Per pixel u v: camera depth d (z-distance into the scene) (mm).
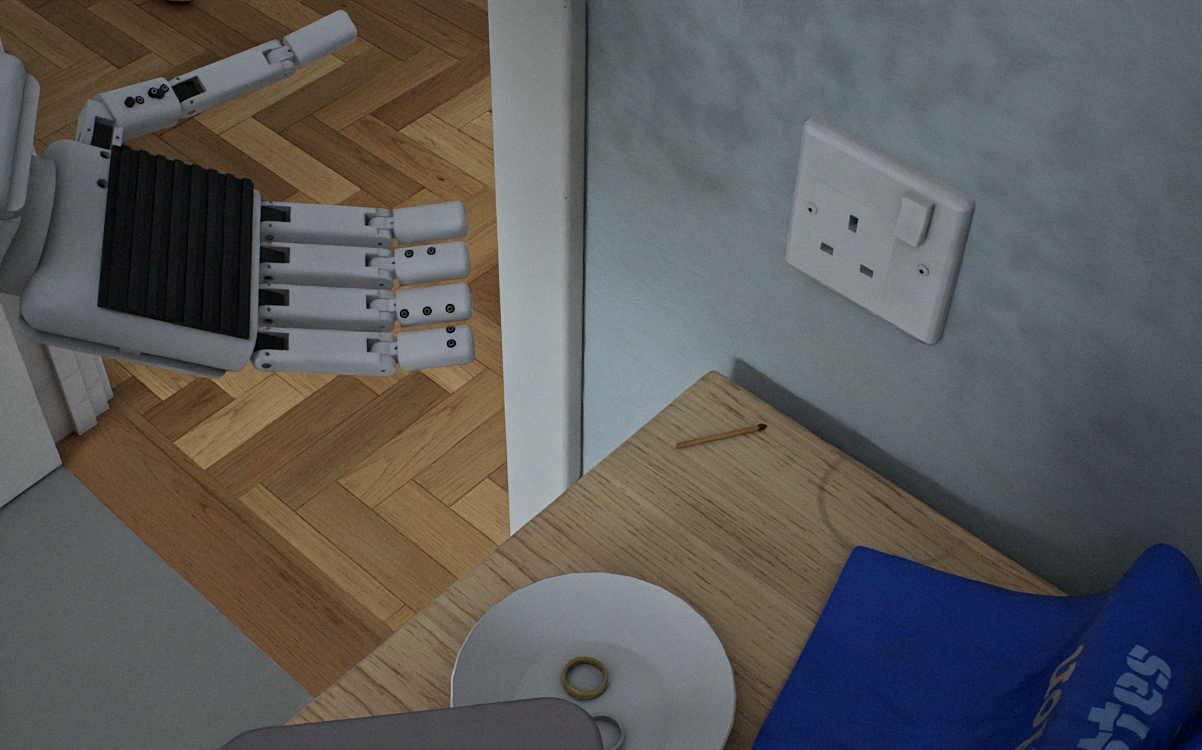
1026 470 685
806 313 734
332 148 2423
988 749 598
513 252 859
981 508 722
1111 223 576
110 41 2634
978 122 595
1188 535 636
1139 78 532
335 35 629
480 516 1904
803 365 758
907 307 670
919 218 627
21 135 501
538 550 699
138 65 2583
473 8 2708
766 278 741
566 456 952
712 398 766
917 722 628
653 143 745
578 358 895
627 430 912
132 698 1714
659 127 735
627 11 704
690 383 838
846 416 757
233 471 1952
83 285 529
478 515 1905
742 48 665
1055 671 593
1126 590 600
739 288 760
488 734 400
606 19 718
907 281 661
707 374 778
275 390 2053
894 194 638
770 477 730
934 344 683
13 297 1798
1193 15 503
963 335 667
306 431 2001
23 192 491
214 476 1946
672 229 772
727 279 763
